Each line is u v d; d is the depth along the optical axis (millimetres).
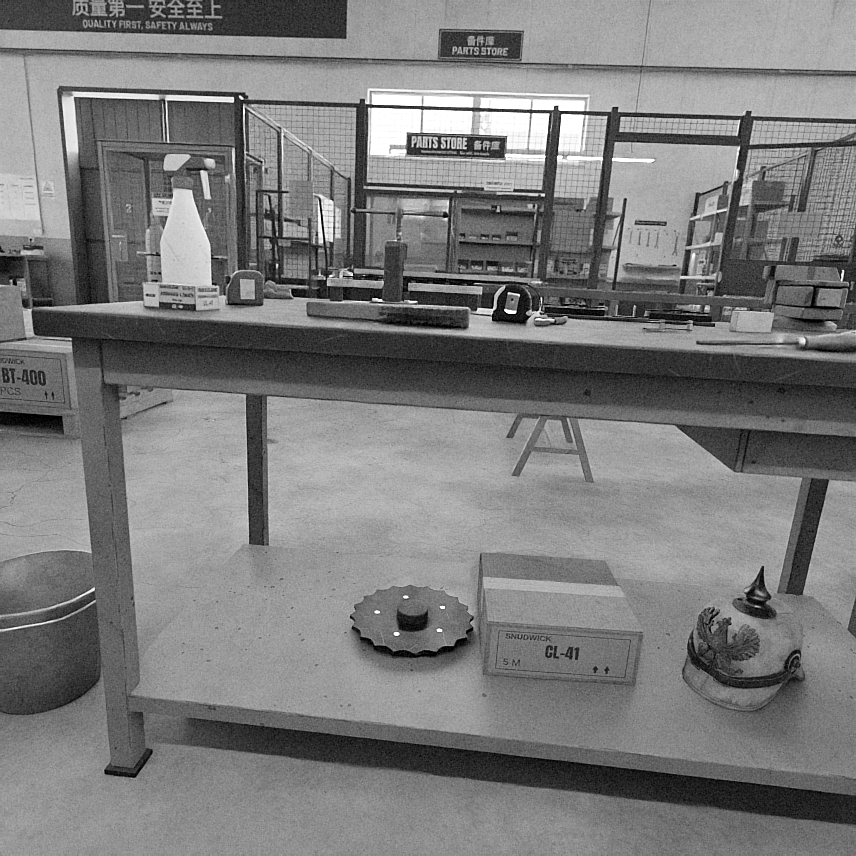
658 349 802
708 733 1057
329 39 9416
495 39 9191
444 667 1195
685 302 2752
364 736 1046
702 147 9297
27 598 1387
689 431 1130
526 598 1238
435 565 1613
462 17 9172
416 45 9323
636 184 9509
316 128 9750
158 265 6360
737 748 1026
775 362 791
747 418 855
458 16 9173
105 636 1043
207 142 10312
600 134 9384
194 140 10323
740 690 1114
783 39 8856
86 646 1275
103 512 984
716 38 8930
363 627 1273
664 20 8936
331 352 843
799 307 1378
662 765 1004
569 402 873
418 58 9364
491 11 9116
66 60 9855
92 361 922
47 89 9994
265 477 1700
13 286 3434
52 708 1258
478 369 874
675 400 858
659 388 856
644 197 9544
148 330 860
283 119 9763
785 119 5039
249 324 845
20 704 1228
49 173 10326
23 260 10093
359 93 9564
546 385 870
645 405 864
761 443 913
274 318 923
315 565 1578
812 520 1561
